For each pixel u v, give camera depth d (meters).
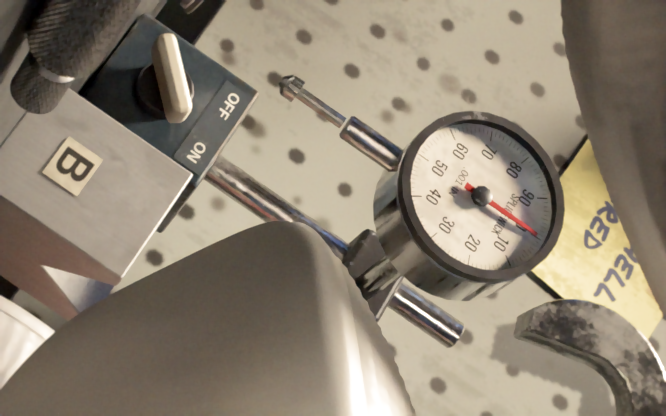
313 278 0.065
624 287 0.706
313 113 0.684
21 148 0.445
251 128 0.672
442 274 0.502
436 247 0.494
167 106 0.572
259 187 0.615
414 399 0.657
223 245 0.073
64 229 0.442
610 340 0.632
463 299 0.520
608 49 0.078
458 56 0.718
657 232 0.080
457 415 0.661
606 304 0.700
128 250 0.446
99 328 0.072
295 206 0.667
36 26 0.340
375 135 0.514
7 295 0.671
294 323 0.062
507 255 0.506
